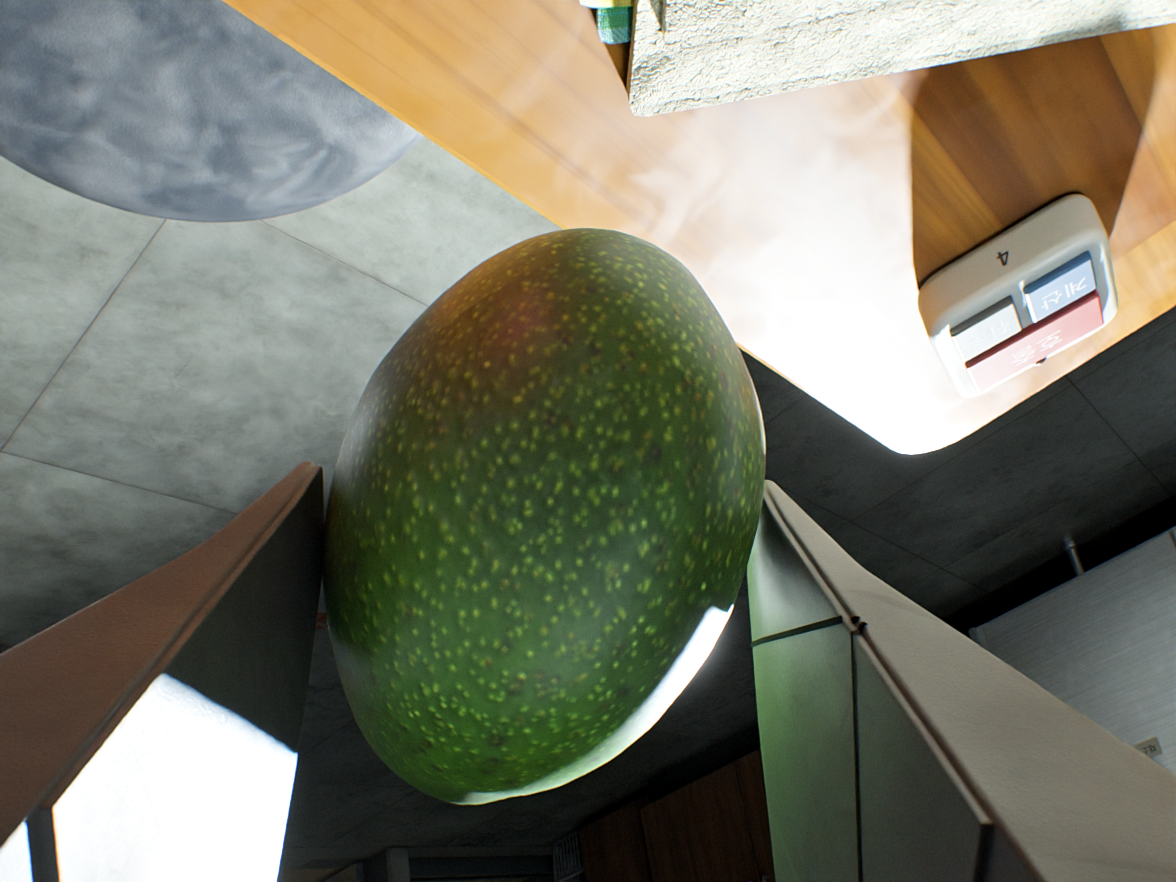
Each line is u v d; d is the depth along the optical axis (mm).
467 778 128
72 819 71
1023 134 330
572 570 108
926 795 82
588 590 108
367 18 241
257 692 110
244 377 1533
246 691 107
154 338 1420
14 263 1257
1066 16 283
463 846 4272
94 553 1818
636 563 109
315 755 2941
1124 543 3179
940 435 491
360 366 1579
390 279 1440
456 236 1404
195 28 552
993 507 2676
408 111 265
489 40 253
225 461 1692
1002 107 318
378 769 3183
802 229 342
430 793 151
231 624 101
